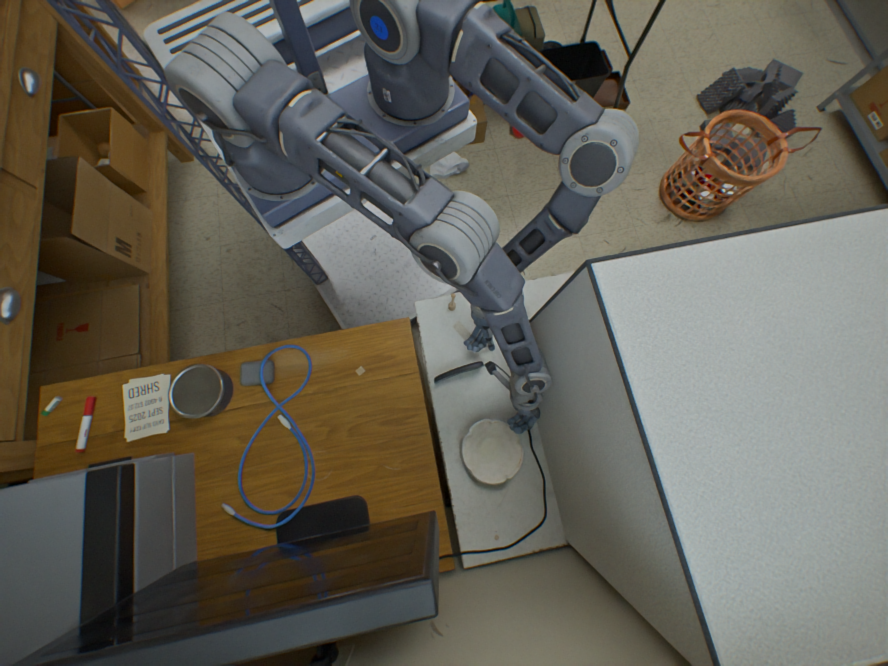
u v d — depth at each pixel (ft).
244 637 1.459
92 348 4.821
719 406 1.471
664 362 1.514
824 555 1.340
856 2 7.255
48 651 1.556
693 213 6.261
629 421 1.528
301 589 1.665
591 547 2.280
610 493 1.850
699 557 1.336
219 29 1.452
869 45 7.187
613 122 1.616
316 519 2.834
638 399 1.476
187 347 5.691
